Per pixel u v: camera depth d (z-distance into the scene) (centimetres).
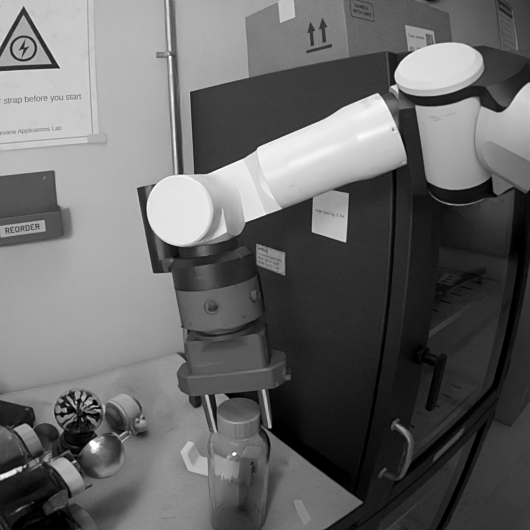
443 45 29.6
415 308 49.9
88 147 85.2
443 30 70.9
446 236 96.7
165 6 87.1
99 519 48.1
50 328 85.7
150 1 86.9
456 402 82.9
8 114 76.3
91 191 86.7
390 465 56.0
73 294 87.4
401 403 52.9
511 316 77.9
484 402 76.4
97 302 90.2
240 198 45.5
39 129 79.7
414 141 31.2
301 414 68.7
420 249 48.4
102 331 91.5
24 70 76.5
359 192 53.4
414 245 47.6
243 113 74.2
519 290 76.0
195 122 89.9
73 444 58.4
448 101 26.8
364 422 55.1
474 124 27.4
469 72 25.4
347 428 58.4
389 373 51.0
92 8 81.0
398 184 47.7
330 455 62.1
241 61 100.0
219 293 39.4
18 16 74.1
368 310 53.8
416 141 31.1
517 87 23.3
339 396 59.8
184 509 50.4
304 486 52.9
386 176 49.0
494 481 118.8
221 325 39.5
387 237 50.0
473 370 89.6
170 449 64.5
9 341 81.6
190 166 97.0
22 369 83.4
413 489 64.9
